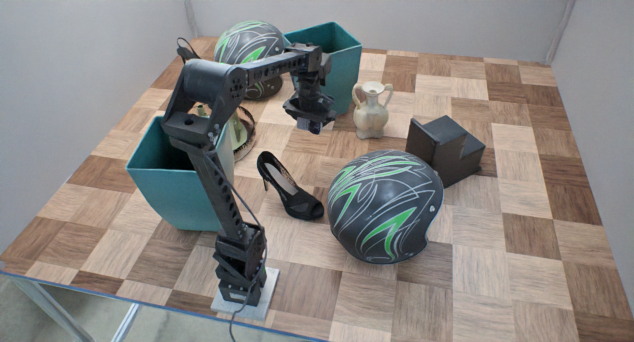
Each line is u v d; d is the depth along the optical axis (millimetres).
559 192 1202
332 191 993
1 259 1113
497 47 1706
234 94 662
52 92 1223
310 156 1355
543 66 1683
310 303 988
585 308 949
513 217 1144
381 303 981
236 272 900
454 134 1086
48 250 1128
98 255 1110
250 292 925
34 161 1191
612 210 1075
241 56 1441
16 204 1151
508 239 1093
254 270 924
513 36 1660
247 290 929
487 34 1678
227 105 654
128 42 1527
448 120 1126
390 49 1820
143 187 989
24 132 1147
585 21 1395
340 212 953
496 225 1128
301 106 1111
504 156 1318
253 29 1455
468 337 914
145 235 1152
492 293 986
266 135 1440
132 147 1424
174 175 944
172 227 1169
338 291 1008
